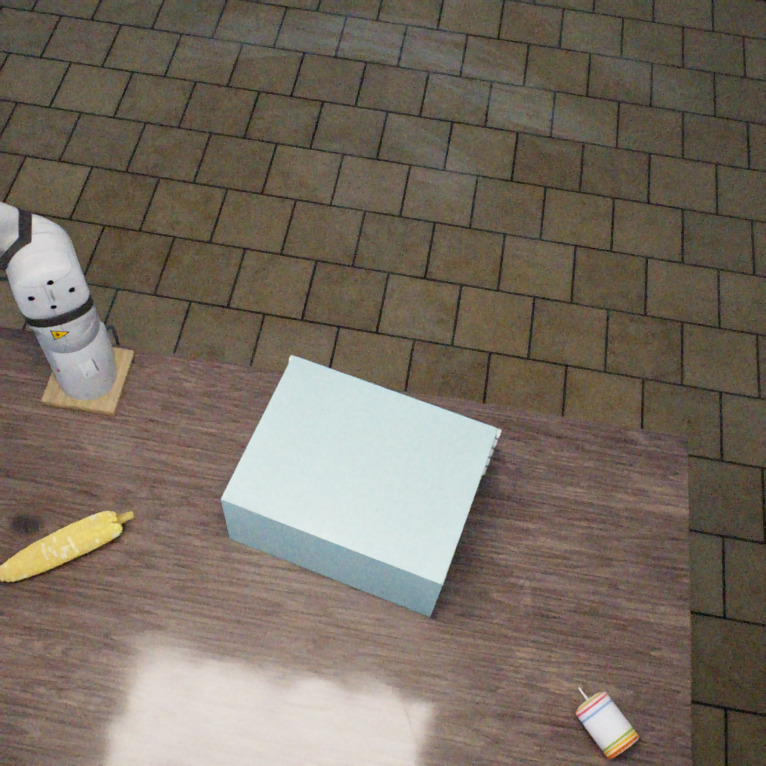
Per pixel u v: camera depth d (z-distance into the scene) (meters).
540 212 2.729
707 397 2.442
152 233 2.636
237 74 2.961
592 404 2.418
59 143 2.790
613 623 1.333
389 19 3.116
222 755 1.226
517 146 2.854
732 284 2.627
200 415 1.472
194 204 2.694
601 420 2.396
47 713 1.244
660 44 3.108
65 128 2.820
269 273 2.584
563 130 2.895
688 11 3.197
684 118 2.942
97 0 3.109
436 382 2.432
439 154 2.826
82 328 1.311
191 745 1.231
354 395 1.327
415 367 2.452
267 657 1.291
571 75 3.018
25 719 1.239
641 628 1.331
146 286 2.546
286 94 2.926
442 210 2.718
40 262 1.186
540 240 2.677
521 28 3.120
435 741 1.245
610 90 2.991
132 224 2.650
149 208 2.680
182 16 3.085
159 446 1.443
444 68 3.010
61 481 1.408
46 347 1.337
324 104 2.910
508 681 1.288
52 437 1.443
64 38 3.013
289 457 1.276
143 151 2.786
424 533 1.229
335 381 1.337
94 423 1.458
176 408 1.477
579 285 2.604
